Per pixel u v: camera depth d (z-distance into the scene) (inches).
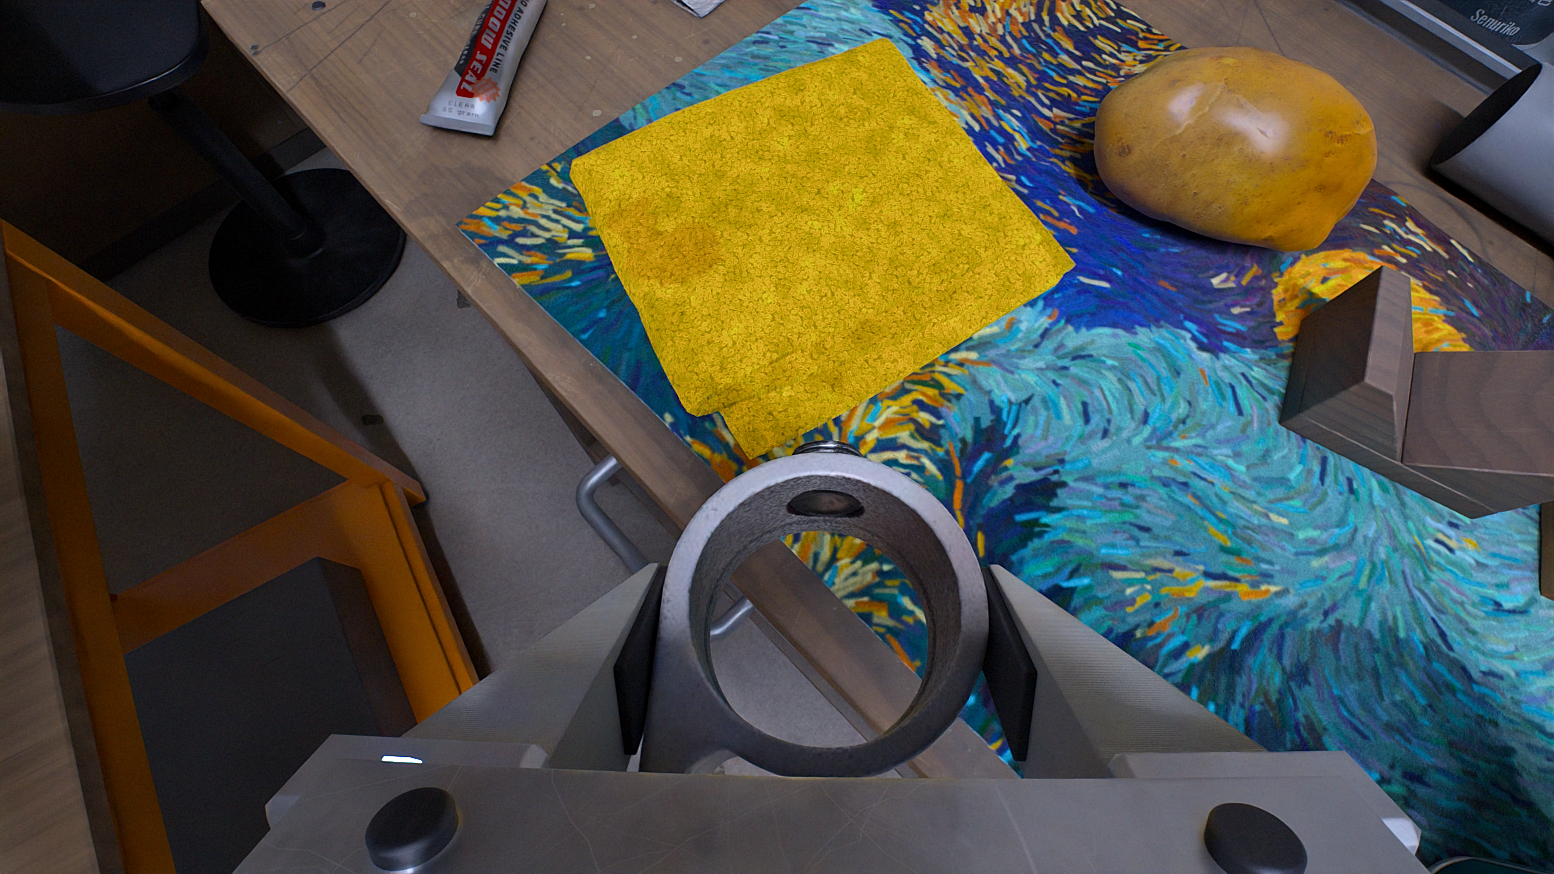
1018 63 13.53
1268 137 9.80
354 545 35.98
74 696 13.16
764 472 5.17
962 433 10.47
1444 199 13.26
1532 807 8.83
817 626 9.41
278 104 48.49
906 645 9.23
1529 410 9.49
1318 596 9.81
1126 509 10.15
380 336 47.20
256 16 13.21
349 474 35.23
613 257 10.83
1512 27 14.49
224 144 38.81
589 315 10.84
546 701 3.46
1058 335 11.22
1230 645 9.47
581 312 10.86
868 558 9.65
